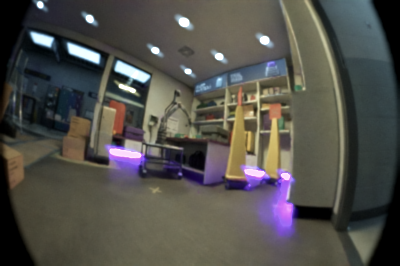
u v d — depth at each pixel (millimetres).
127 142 2930
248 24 2162
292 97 873
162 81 4468
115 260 273
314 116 720
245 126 3772
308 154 725
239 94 1976
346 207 315
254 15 1910
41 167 431
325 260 201
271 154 2044
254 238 560
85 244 248
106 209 569
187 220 744
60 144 1485
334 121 584
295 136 824
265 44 2545
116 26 2259
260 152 3176
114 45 2920
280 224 663
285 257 353
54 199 313
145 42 2980
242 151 1731
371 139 267
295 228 565
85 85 4973
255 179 2441
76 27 1745
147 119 4030
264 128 3015
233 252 462
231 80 3875
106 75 2903
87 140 1620
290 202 757
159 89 4379
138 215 656
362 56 295
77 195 519
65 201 381
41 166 442
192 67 4084
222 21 2245
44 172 421
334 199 487
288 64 2894
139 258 338
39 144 774
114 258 279
